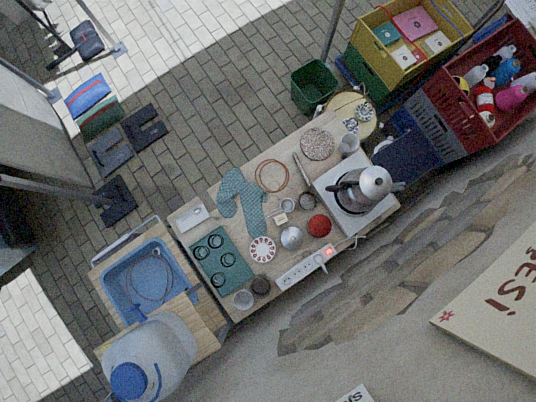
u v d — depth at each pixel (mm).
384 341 572
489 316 390
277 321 1175
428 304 582
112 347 761
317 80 1949
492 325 369
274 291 1256
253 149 1968
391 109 2013
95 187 1826
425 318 544
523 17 1340
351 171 1155
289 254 1276
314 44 2069
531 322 321
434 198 1370
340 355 632
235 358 1037
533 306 341
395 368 467
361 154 1273
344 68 1893
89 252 1873
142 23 2087
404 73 1439
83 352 1787
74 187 1927
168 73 2033
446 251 756
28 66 2045
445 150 1468
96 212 1907
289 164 1324
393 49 1672
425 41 1630
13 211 1487
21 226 1488
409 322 574
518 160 989
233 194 1277
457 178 1394
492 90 1357
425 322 531
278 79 2032
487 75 1340
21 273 1846
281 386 656
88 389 1755
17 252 1493
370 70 1783
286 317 1150
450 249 749
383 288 840
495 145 1448
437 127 1423
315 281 1415
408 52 1487
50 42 2072
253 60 2048
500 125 1331
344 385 516
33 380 1752
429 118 1491
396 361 483
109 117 1916
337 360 619
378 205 1246
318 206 1302
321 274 1474
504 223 642
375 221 1296
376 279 942
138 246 1270
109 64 2043
